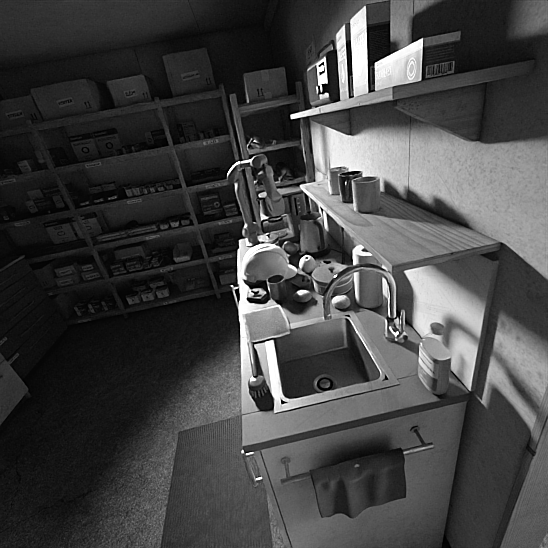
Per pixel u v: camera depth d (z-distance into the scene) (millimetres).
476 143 578
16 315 2400
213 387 2064
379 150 991
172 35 2437
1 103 2269
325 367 1090
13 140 2697
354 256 1065
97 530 1398
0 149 2714
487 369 685
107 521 1425
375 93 479
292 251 1646
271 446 733
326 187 1229
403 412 742
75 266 2919
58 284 2912
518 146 492
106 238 2824
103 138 2685
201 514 1380
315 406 785
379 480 744
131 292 3144
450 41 452
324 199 1064
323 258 1576
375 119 973
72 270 2892
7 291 2412
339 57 806
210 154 2959
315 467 802
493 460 734
